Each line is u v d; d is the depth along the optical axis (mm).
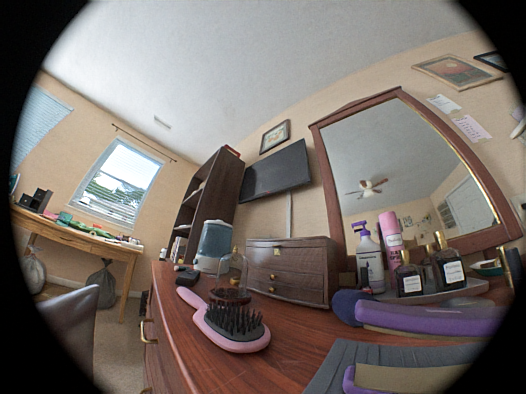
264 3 416
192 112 1259
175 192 1807
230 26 551
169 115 1248
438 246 136
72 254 460
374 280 213
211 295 197
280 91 1079
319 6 405
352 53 662
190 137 1616
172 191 1767
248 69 886
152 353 119
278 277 264
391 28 387
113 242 674
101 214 878
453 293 73
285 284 248
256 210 824
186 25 478
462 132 208
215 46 678
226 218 867
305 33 596
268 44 694
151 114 1182
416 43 389
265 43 687
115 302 601
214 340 81
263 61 823
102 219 841
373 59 650
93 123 796
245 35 625
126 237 868
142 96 938
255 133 1469
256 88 1057
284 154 758
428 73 324
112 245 609
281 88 1050
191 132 1536
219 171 922
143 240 1228
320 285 205
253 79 974
